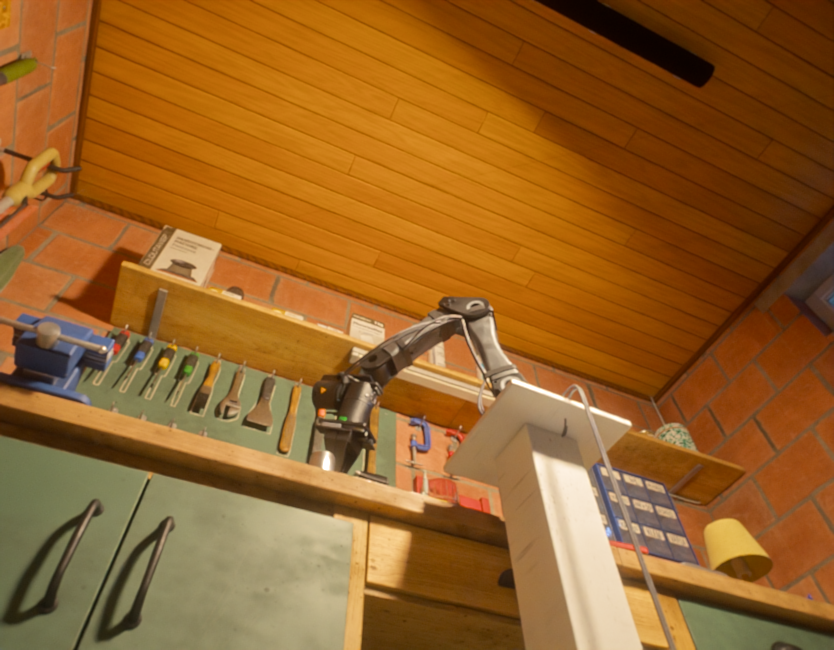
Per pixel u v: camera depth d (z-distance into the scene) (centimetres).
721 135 217.0
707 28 195.5
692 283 255.2
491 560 101.7
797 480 211.5
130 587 72.8
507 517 89.7
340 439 110.6
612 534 185.3
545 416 94.1
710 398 261.8
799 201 233.4
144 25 191.6
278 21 191.7
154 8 188.7
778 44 199.1
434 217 234.2
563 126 213.8
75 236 208.0
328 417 189.9
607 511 195.4
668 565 115.2
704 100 209.4
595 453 99.6
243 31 193.2
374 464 177.8
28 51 156.7
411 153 218.6
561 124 213.4
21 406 83.6
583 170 223.9
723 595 116.9
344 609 82.1
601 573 76.9
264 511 88.5
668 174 225.6
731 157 222.1
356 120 211.0
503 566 101.8
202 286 190.2
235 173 221.7
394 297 256.2
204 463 90.6
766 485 222.2
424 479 109.5
